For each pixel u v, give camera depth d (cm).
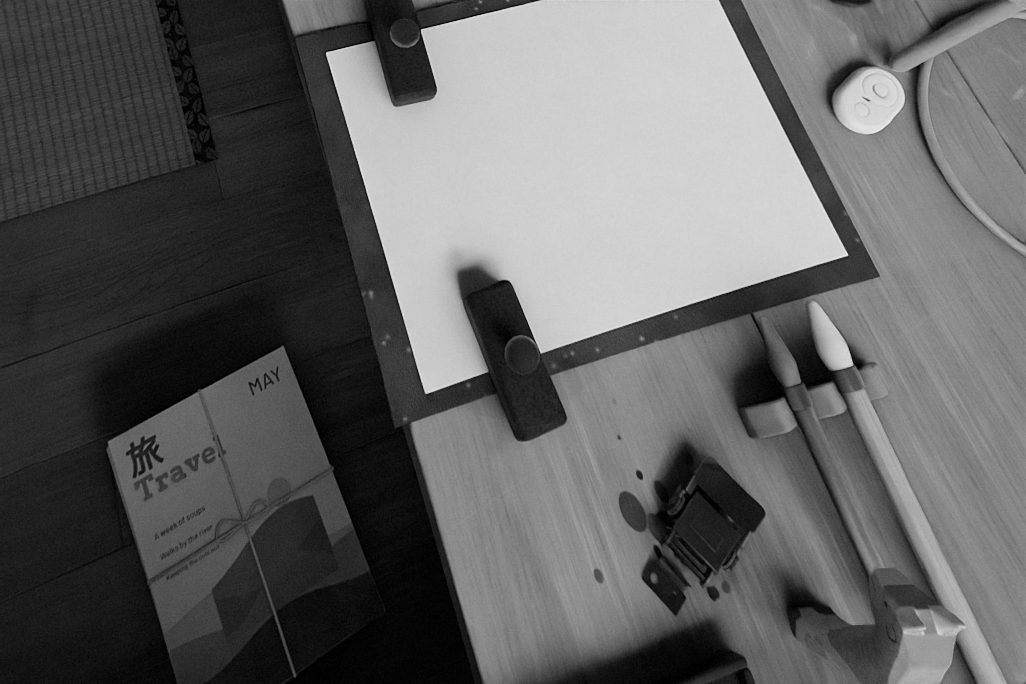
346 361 129.1
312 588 106.3
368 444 125.5
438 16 72.2
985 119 75.6
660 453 62.0
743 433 63.3
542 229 66.4
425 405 60.7
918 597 50.9
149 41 143.3
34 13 142.6
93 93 138.8
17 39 140.6
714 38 74.7
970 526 63.3
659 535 60.1
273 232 134.6
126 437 109.5
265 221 135.0
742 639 58.7
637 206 68.1
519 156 68.3
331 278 133.1
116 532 118.1
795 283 67.6
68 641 113.6
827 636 56.0
